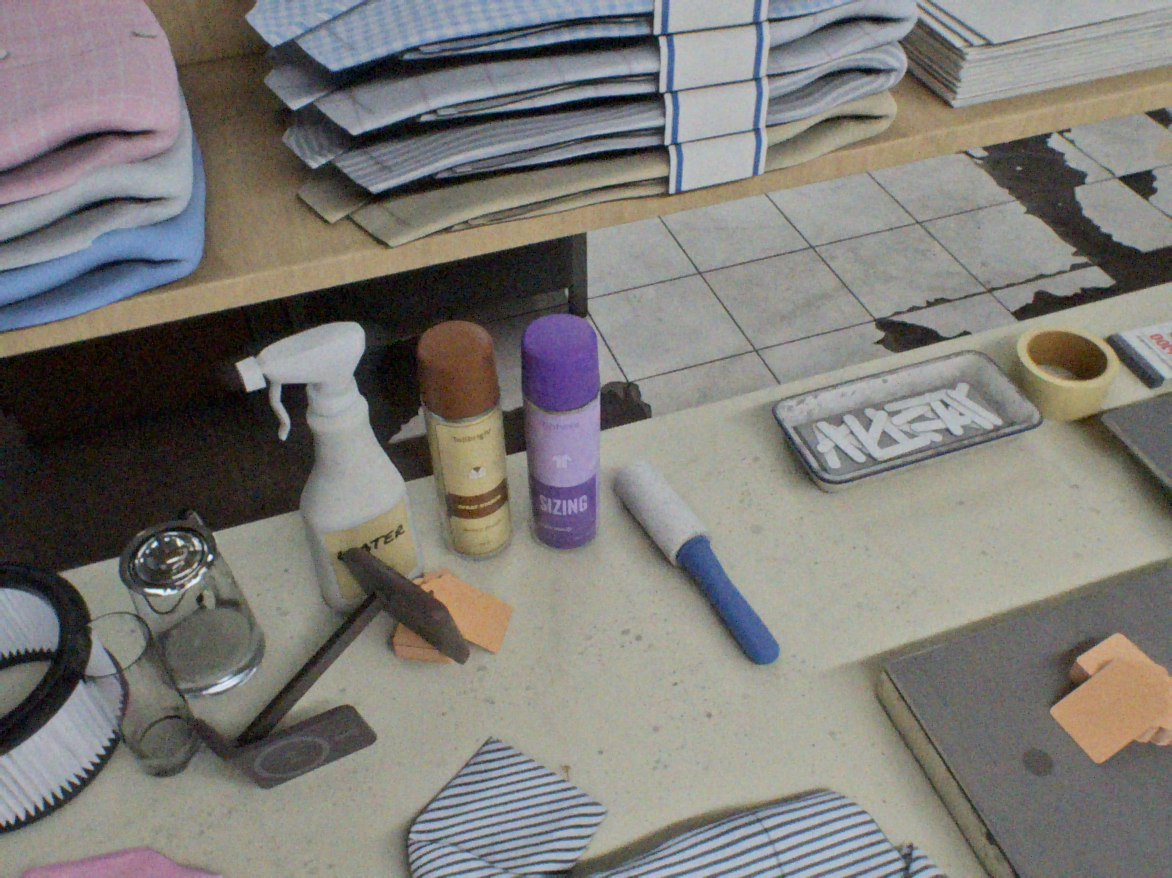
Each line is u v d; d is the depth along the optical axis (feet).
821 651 2.947
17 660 2.939
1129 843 2.389
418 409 7.946
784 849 2.430
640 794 2.658
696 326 8.559
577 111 1.754
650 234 9.473
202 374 7.813
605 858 2.545
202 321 7.506
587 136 1.702
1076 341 3.662
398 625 2.944
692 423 3.587
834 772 2.693
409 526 2.967
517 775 2.681
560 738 2.770
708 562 3.040
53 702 2.472
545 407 2.774
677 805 2.637
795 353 8.310
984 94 2.053
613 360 8.279
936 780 2.625
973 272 9.019
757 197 9.873
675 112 1.714
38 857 2.564
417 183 1.832
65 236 1.568
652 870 2.358
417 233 1.725
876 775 2.686
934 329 8.499
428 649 2.895
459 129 1.720
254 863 2.547
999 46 1.989
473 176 1.799
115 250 1.588
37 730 2.451
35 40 1.742
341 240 1.762
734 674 2.898
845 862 2.456
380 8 1.642
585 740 2.765
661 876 2.350
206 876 2.460
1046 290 8.834
